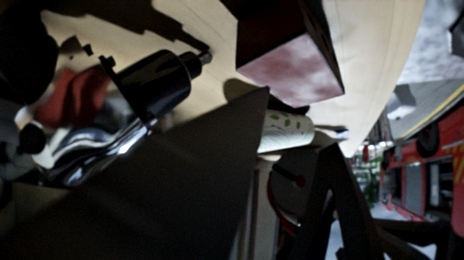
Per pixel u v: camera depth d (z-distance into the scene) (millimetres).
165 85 98
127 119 77
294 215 576
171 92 104
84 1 68
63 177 55
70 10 69
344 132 362
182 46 138
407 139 5139
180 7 95
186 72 108
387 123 1126
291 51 74
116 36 114
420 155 2392
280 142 249
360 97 196
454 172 1083
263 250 1064
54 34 85
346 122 305
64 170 55
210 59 144
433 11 89
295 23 65
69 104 59
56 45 65
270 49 76
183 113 323
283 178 647
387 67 122
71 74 61
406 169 3233
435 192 1684
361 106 223
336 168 58
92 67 68
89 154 65
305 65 83
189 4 93
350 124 314
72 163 59
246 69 95
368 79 152
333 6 80
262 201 1089
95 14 84
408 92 1075
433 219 1477
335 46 118
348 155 818
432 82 971
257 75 100
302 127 256
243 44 94
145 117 84
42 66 52
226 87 215
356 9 76
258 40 84
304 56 76
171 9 96
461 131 929
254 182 1087
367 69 136
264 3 86
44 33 53
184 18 106
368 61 124
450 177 1236
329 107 245
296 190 597
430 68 208
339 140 469
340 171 55
